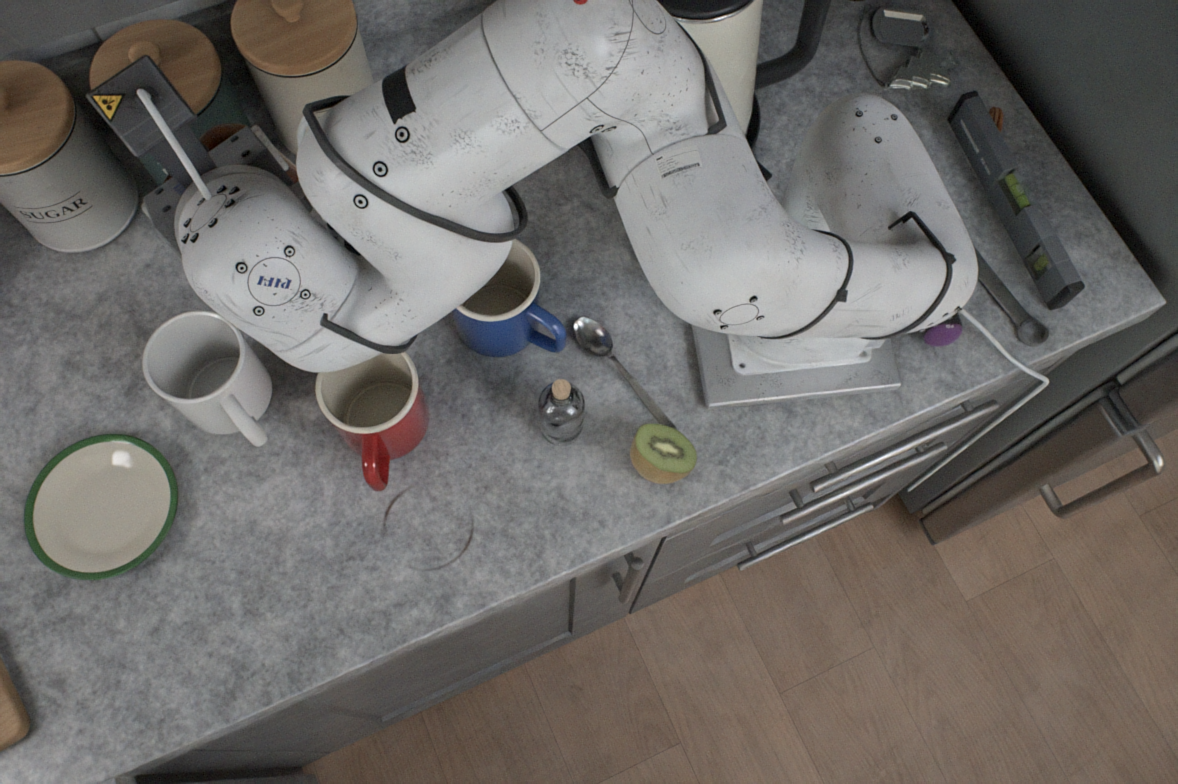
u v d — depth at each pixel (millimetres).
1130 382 1096
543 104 467
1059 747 1672
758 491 895
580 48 451
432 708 1663
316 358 577
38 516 831
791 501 1254
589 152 551
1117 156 982
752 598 1744
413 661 1080
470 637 1104
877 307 575
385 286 563
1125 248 969
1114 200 1009
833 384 895
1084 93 991
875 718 1679
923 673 1708
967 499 1544
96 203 889
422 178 492
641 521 859
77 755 779
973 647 1726
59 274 924
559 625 1361
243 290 529
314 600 827
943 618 1742
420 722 1654
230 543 841
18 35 502
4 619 814
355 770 1625
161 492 844
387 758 1633
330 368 589
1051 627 1742
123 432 872
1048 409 1254
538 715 1664
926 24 1054
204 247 526
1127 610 1757
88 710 791
